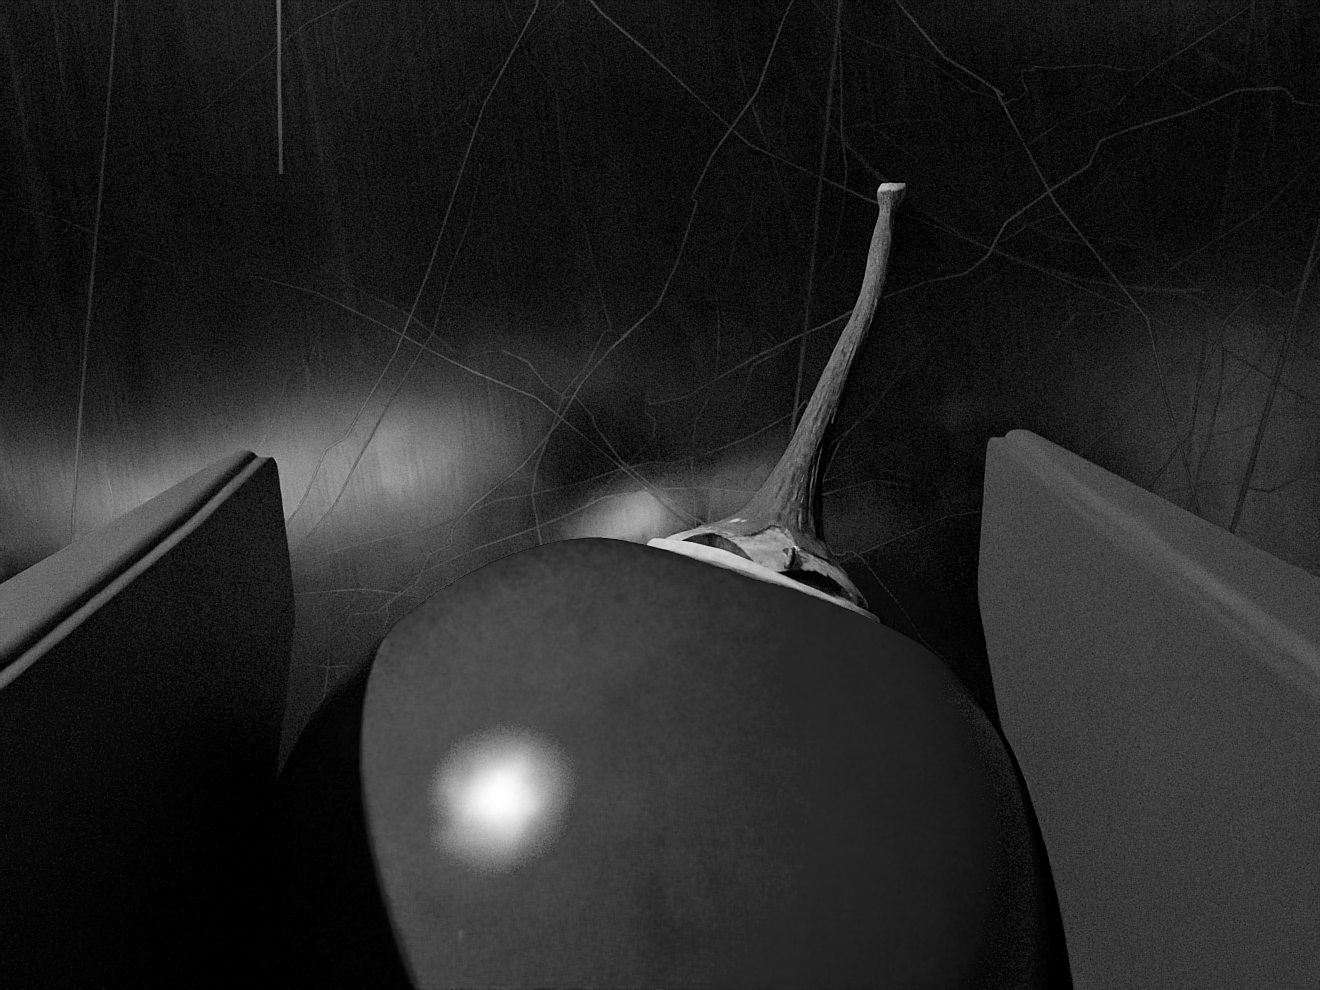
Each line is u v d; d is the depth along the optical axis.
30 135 0.105
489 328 0.100
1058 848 0.065
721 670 0.060
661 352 0.098
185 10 0.101
